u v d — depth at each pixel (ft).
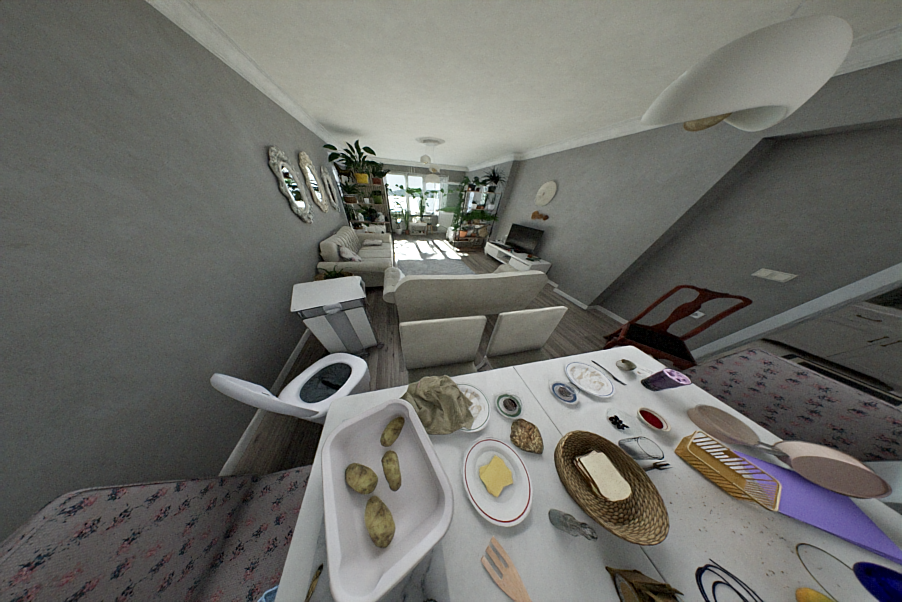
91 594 1.145
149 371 2.311
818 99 3.534
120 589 1.237
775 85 1.250
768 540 1.510
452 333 3.187
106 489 1.288
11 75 1.670
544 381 2.731
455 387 2.489
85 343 1.878
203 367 2.916
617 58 3.786
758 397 2.783
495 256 14.025
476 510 1.568
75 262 1.879
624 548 1.435
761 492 1.770
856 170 3.577
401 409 2.076
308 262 6.747
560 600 1.233
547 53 3.769
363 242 11.880
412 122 7.859
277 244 5.113
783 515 1.641
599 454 1.838
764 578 1.351
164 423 2.388
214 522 1.767
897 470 3.045
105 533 1.234
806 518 1.599
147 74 2.670
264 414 3.908
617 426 2.186
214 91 3.736
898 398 5.144
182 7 3.115
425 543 1.200
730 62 1.296
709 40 3.263
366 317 4.115
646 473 1.849
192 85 3.304
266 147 5.166
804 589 1.269
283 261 5.285
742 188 4.753
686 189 5.238
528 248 11.722
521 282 5.839
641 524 1.492
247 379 3.664
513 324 3.464
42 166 1.765
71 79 1.997
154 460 2.258
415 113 6.962
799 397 2.506
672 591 1.117
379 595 1.033
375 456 1.839
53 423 1.662
